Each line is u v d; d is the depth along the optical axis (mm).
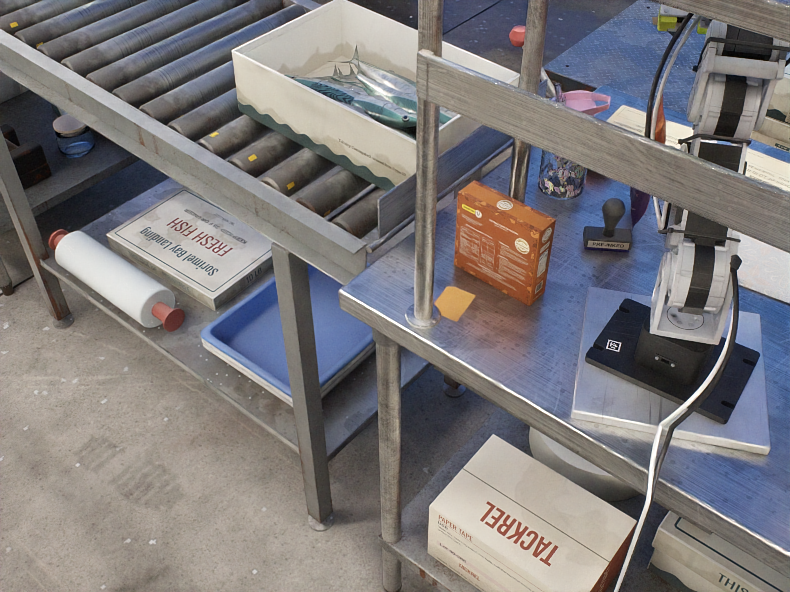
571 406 1015
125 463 2012
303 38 1479
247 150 1370
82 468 2001
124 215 2325
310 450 1677
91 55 1571
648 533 1616
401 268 1196
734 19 614
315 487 1764
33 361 2249
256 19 1736
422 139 924
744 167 950
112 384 2191
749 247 1222
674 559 1481
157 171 2884
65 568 1815
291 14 1713
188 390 2176
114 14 1682
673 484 935
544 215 1077
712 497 922
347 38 1551
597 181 1348
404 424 2096
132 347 2286
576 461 1631
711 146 955
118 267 2015
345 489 1959
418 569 1572
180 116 1438
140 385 2189
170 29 1674
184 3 1764
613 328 1077
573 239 1243
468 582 1543
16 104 2759
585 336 1079
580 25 3680
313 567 1816
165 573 1806
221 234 2199
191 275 2083
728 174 695
